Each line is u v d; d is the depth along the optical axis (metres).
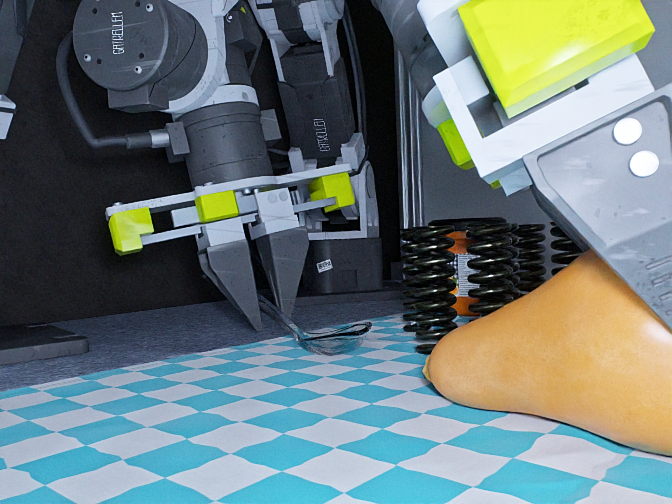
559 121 0.136
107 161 0.901
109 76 0.315
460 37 0.140
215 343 0.409
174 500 0.160
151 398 0.267
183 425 0.225
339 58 0.605
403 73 0.958
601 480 0.163
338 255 0.652
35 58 0.825
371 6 1.408
